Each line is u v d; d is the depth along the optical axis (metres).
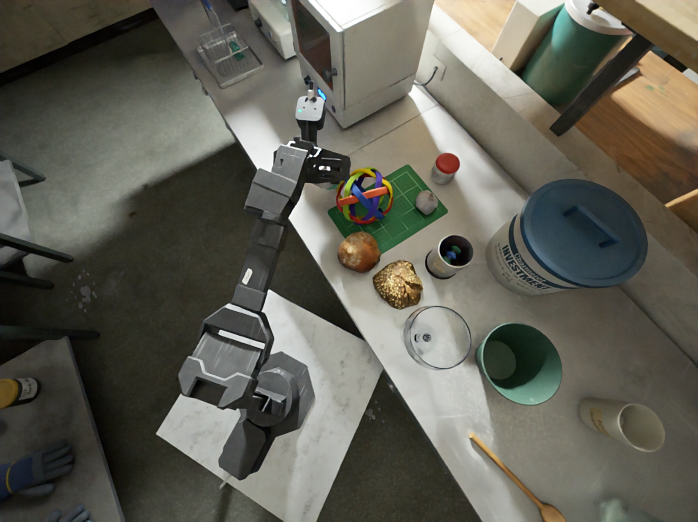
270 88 0.859
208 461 0.703
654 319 0.622
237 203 1.762
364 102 0.746
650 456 0.541
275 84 0.863
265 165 0.774
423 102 0.822
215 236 1.698
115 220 1.754
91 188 1.832
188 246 1.684
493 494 0.531
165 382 1.454
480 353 0.532
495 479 0.538
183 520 1.272
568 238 0.492
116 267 1.658
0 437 1.220
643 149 0.749
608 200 0.512
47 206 1.802
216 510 1.279
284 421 0.716
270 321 0.804
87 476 1.165
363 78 0.674
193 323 1.542
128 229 1.732
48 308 1.595
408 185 0.736
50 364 1.307
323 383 0.749
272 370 0.701
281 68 0.882
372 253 0.627
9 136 1.988
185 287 1.606
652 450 0.464
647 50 0.439
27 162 1.914
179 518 1.275
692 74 1.490
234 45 0.865
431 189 0.734
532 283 0.558
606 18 0.599
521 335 0.559
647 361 0.592
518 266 0.553
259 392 0.585
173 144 1.919
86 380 1.470
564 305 0.632
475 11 0.932
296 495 0.675
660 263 0.552
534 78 0.765
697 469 0.532
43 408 1.250
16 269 1.675
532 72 0.765
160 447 1.364
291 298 1.567
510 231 0.561
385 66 0.681
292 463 0.696
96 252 1.692
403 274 0.628
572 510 0.519
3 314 1.593
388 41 0.625
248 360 0.370
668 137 0.758
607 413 0.503
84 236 1.727
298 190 0.413
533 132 0.633
